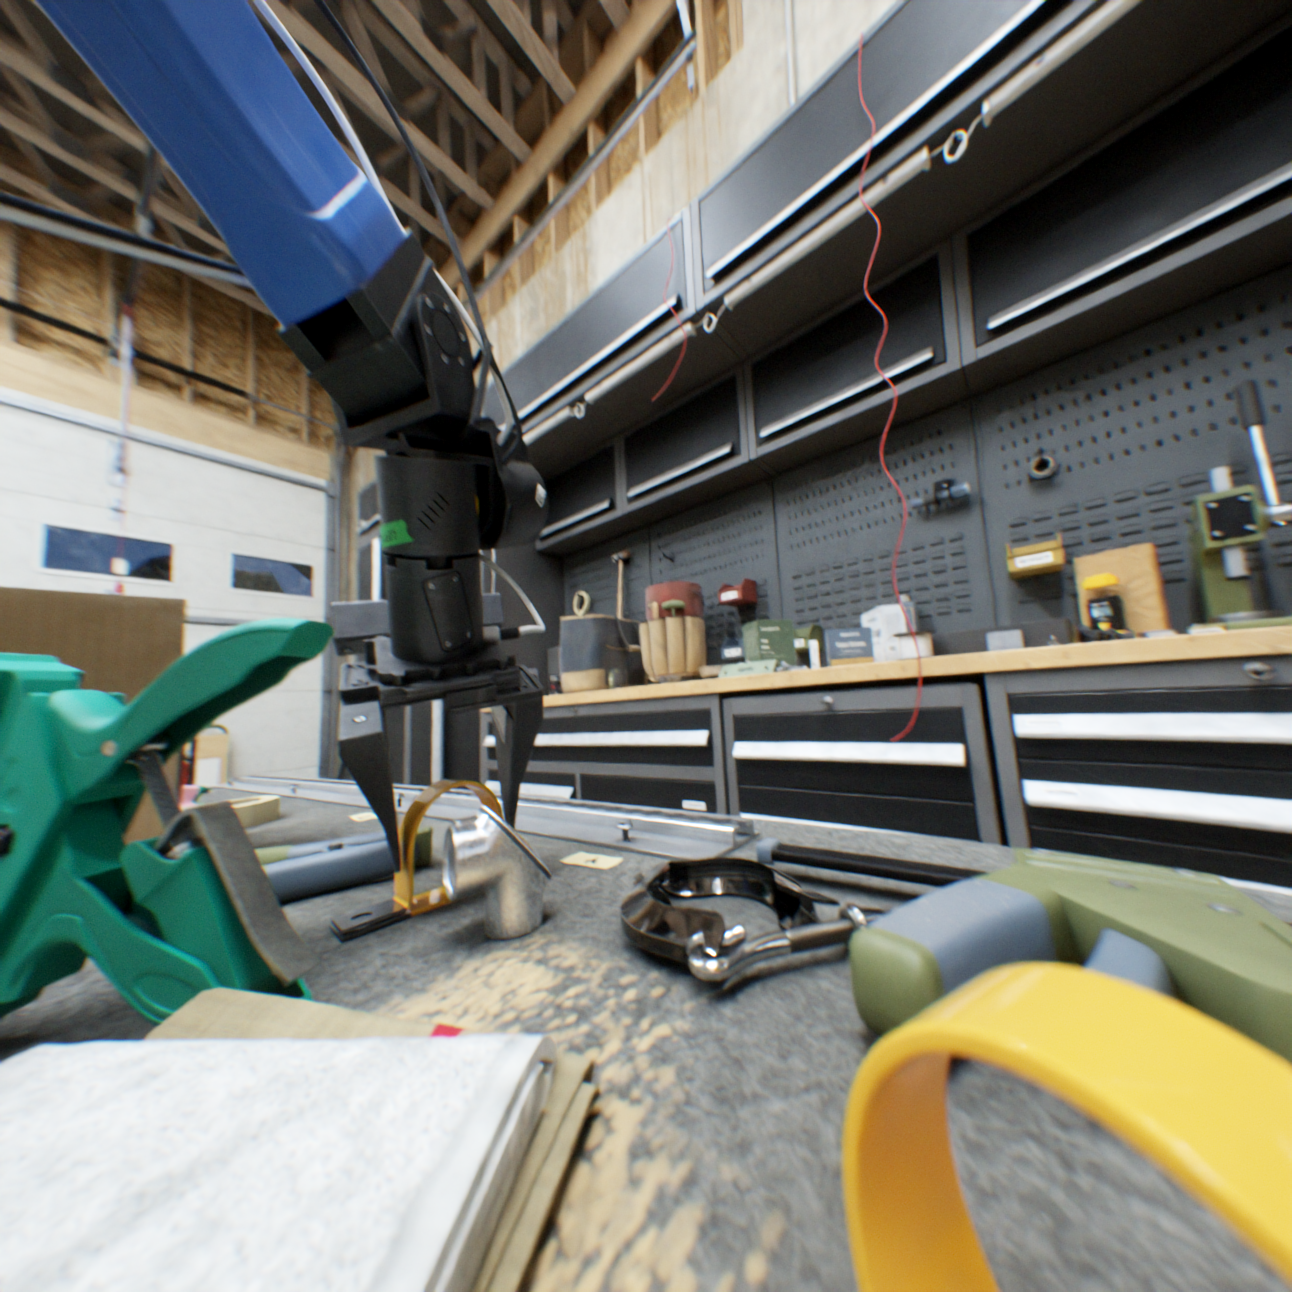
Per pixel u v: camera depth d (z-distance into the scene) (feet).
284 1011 0.580
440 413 0.910
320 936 0.933
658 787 5.267
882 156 4.114
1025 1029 0.204
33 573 12.269
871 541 5.583
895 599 5.388
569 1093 0.453
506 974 0.723
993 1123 0.451
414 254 0.909
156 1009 0.657
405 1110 0.373
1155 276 3.856
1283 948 0.538
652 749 5.350
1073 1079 0.182
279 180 0.737
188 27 0.670
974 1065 0.513
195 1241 0.310
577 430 7.324
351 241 0.796
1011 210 4.430
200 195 0.766
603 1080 0.513
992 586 4.878
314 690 15.931
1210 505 3.545
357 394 0.945
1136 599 3.934
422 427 1.005
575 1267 0.355
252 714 14.736
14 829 0.706
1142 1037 0.202
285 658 0.747
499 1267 0.337
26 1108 0.445
